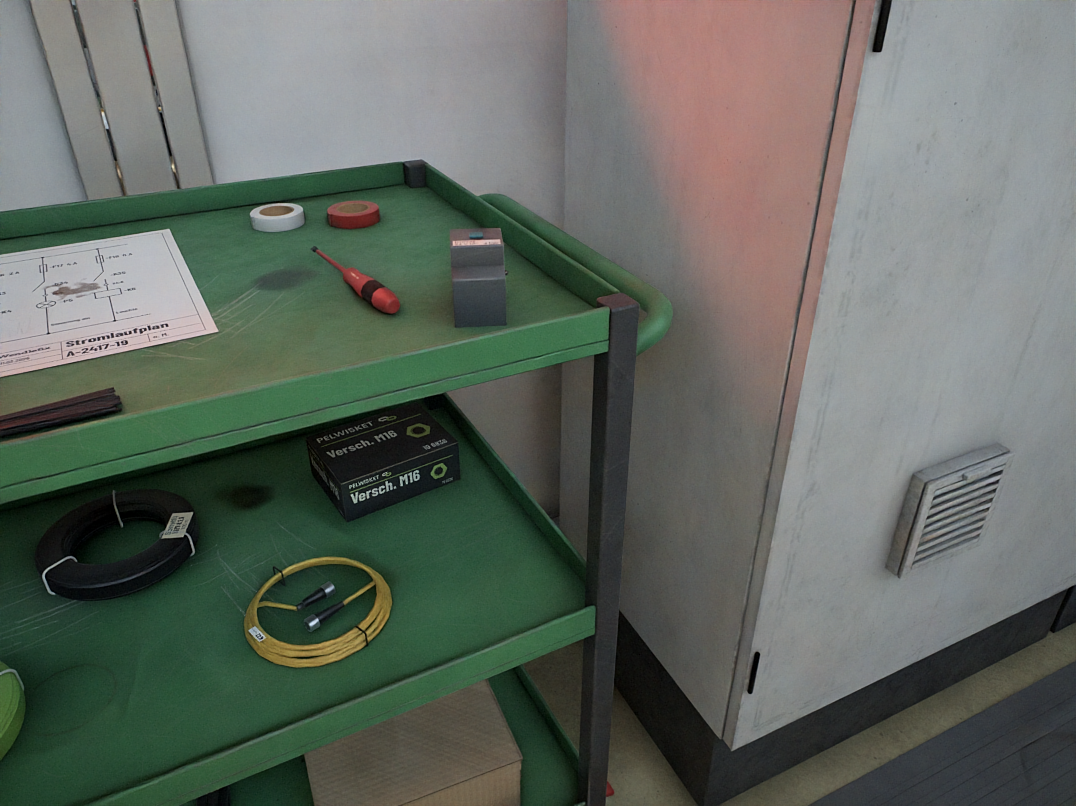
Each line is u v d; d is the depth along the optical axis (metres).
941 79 0.679
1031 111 0.748
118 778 0.703
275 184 0.988
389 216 0.953
